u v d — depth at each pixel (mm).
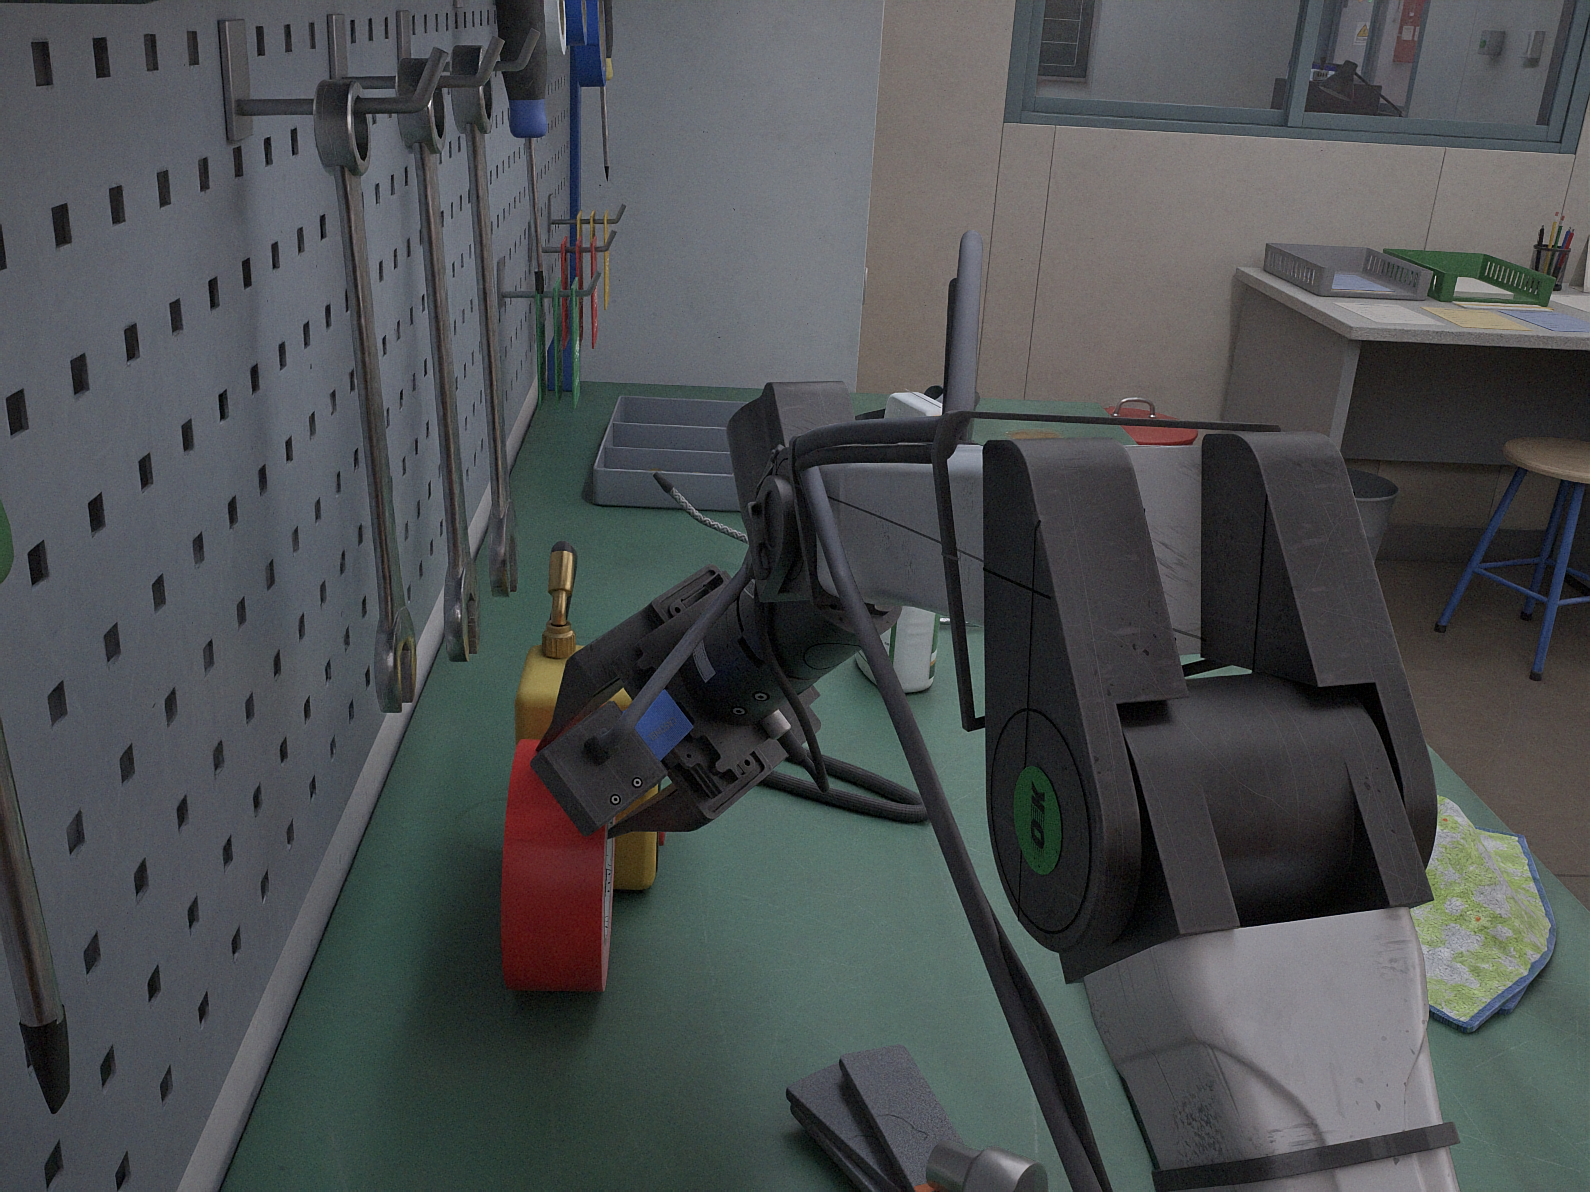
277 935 596
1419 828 354
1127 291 3668
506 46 951
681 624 718
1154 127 3531
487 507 1466
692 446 1701
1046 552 350
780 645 651
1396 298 3299
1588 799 2765
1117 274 3651
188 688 479
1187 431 3495
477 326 1094
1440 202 3628
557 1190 653
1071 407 2016
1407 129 3570
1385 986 333
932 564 473
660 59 1904
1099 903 334
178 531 464
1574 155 3604
